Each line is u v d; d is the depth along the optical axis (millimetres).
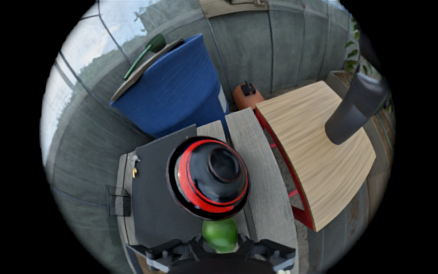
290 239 85
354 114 86
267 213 130
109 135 400
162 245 53
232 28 587
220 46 726
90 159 237
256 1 302
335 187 124
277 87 1182
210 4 339
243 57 842
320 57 745
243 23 547
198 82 353
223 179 99
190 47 256
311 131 223
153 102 292
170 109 341
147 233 144
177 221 158
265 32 612
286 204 126
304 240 319
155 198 197
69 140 125
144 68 208
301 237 352
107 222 167
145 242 119
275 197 140
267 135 927
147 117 331
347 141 154
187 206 90
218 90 495
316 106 250
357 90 62
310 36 534
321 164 173
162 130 398
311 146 205
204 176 102
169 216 167
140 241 121
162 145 276
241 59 860
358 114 75
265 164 176
